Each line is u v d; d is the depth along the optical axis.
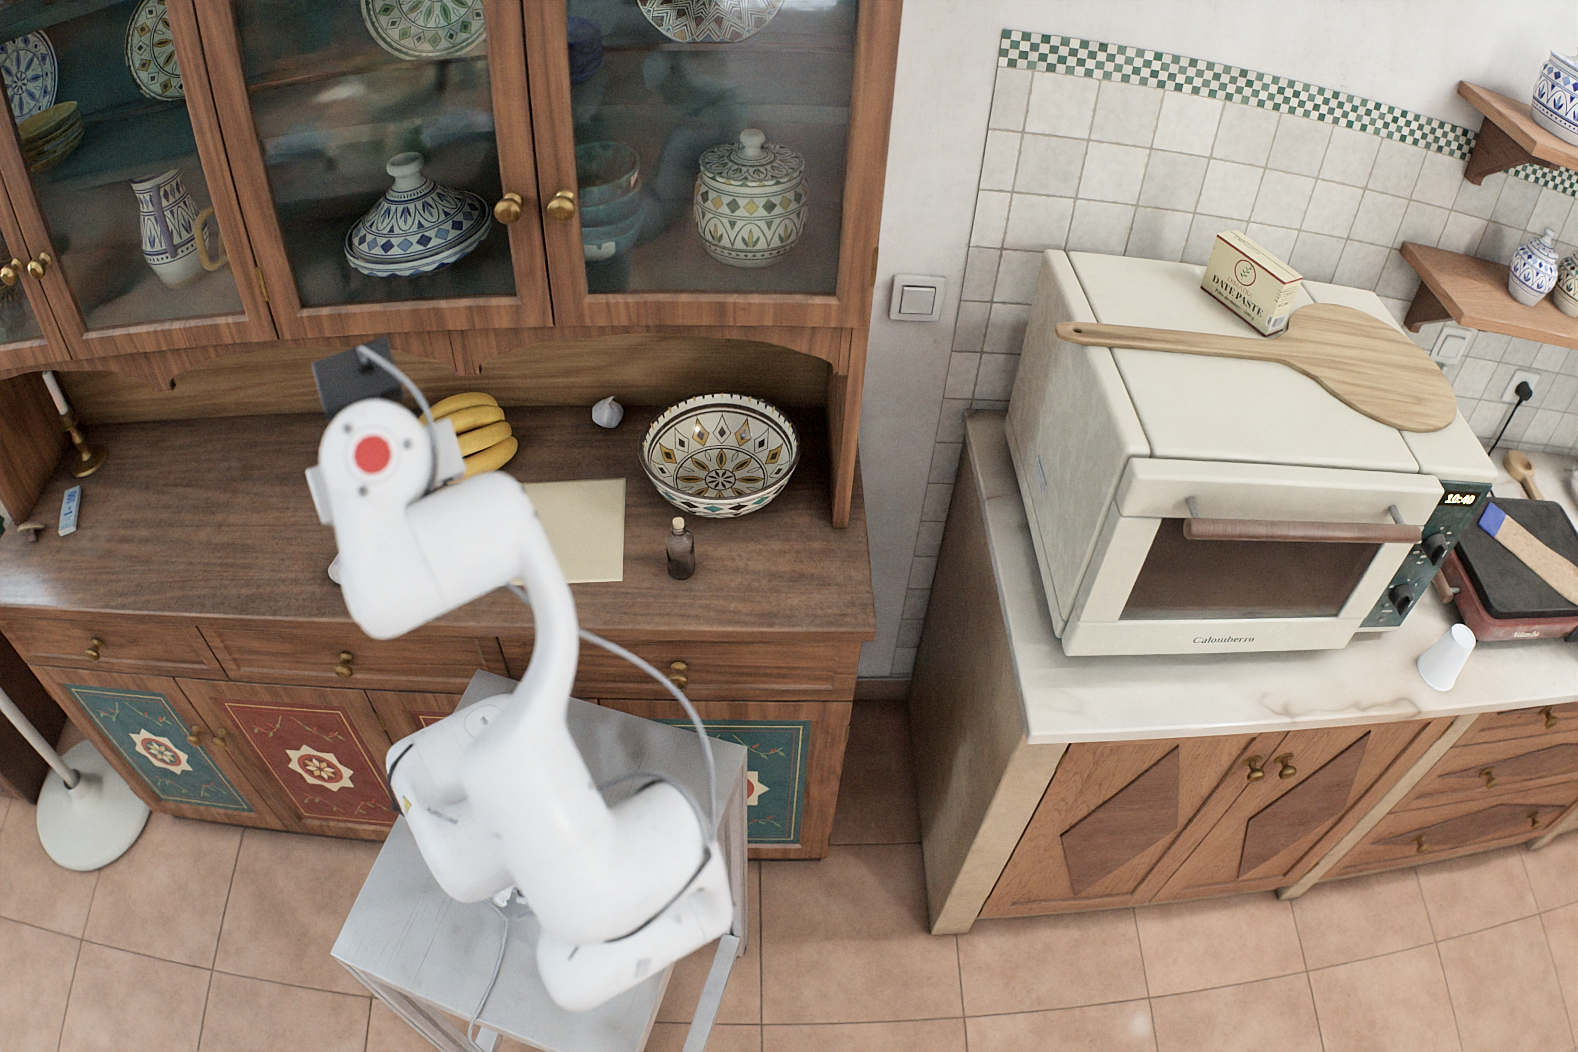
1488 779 1.565
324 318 1.111
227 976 1.710
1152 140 1.278
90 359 1.137
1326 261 1.420
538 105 0.931
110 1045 1.540
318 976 1.748
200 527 1.401
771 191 1.137
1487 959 1.816
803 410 1.637
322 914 1.844
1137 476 1.034
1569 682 1.305
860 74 0.923
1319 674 1.310
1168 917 1.946
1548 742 1.519
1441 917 1.905
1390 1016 1.747
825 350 1.219
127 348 1.107
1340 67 1.159
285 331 1.120
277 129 0.962
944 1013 1.803
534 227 1.044
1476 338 1.520
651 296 1.129
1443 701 1.279
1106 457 1.113
